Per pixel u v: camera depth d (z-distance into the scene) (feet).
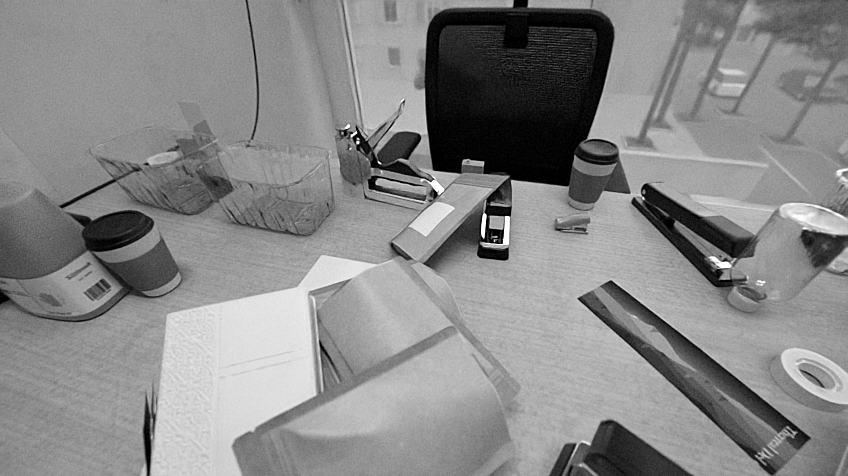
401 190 1.941
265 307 0.909
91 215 1.918
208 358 0.840
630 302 1.368
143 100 2.680
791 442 0.969
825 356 1.173
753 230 1.708
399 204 1.922
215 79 3.257
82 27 2.256
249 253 1.643
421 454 0.762
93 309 1.333
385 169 1.820
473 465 0.824
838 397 1.008
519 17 3.065
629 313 1.326
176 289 1.470
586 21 2.917
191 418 0.778
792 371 1.073
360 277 1.035
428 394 0.812
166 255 1.394
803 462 0.932
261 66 3.777
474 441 0.814
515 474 0.923
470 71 3.452
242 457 0.699
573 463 0.872
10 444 1.004
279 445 0.724
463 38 3.284
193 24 2.969
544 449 0.968
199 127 2.344
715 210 1.846
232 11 3.320
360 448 0.737
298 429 0.727
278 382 0.828
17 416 1.066
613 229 1.735
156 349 1.243
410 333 0.974
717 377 1.120
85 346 1.258
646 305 1.357
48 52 2.118
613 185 2.614
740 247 1.344
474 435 0.813
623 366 1.158
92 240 1.195
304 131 4.691
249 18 3.379
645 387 1.101
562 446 0.973
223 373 0.827
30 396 1.115
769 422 1.011
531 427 1.014
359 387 0.805
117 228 1.253
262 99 3.866
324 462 0.725
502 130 3.611
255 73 3.712
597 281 1.461
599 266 1.531
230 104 3.464
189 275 1.535
